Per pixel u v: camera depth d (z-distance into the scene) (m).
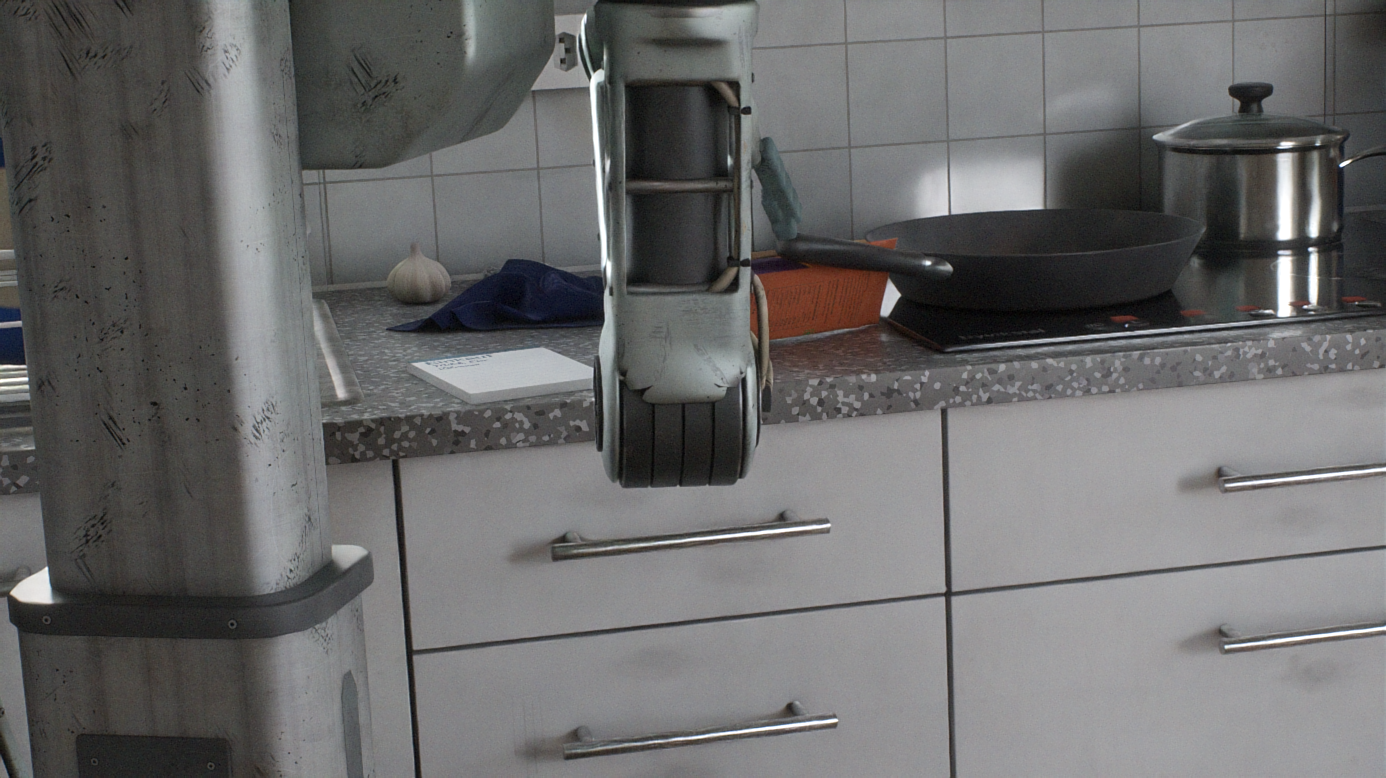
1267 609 1.774
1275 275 1.948
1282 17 2.310
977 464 1.701
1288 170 2.080
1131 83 2.289
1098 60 2.277
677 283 1.244
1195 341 1.704
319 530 1.146
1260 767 1.798
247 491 1.096
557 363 1.692
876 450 1.682
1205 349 1.691
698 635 1.679
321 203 2.141
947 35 2.240
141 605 1.099
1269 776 1.801
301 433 1.124
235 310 1.080
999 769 1.750
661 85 1.213
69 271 1.089
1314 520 1.769
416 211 2.161
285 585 1.114
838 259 1.712
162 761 1.112
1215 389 1.731
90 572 1.119
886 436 1.682
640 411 1.250
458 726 1.653
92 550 1.117
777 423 1.631
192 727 1.107
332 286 2.156
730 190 1.231
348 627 1.146
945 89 2.249
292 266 1.114
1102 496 1.727
